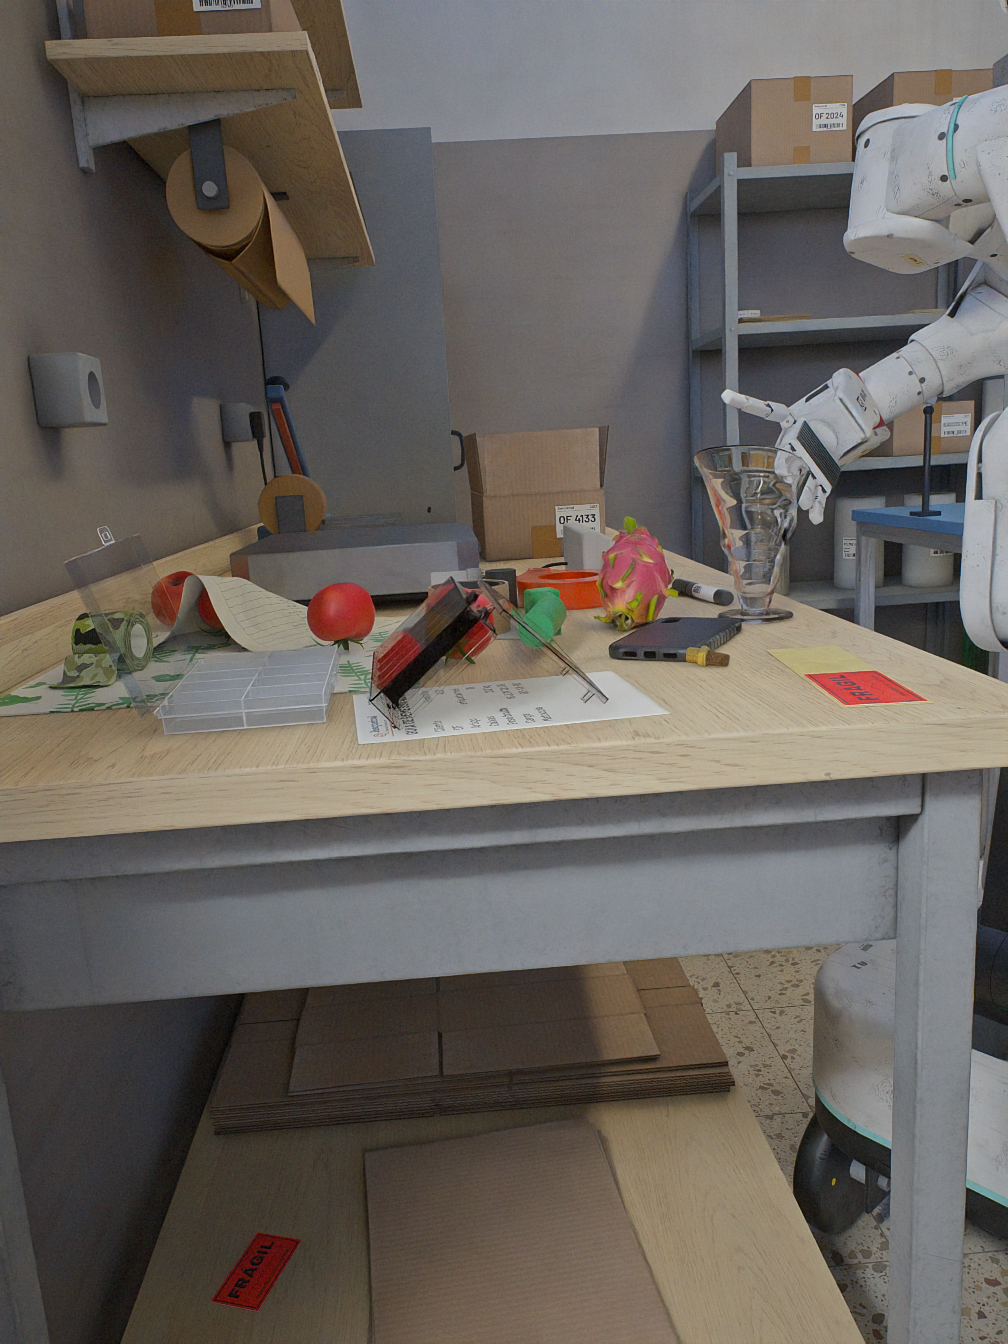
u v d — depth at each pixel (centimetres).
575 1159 121.3
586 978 154.7
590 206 337.7
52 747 69.5
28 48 111.2
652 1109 131.8
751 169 295.7
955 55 334.8
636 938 73.3
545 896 72.2
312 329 250.7
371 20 322.5
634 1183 118.8
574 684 78.9
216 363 197.3
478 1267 106.1
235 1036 146.7
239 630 102.0
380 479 259.1
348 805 62.7
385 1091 131.8
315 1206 118.2
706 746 63.3
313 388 253.6
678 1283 104.3
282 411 183.5
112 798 61.7
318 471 257.8
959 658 377.7
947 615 373.1
